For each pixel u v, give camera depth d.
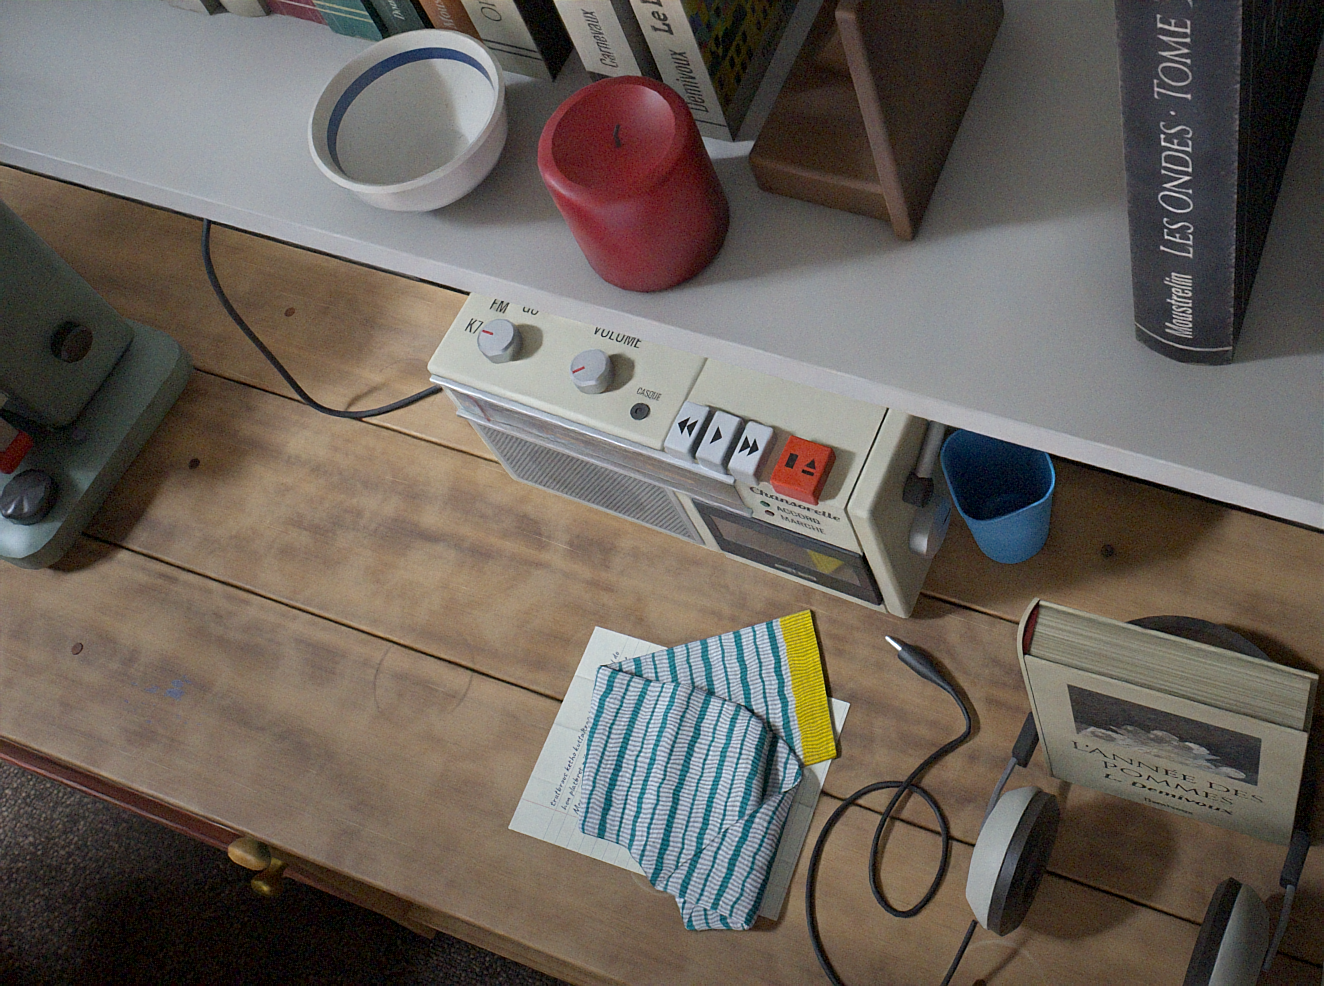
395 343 1.261
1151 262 0.542
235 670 1.120
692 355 1.030
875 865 1.005
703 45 0.622
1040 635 0.863
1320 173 0.627
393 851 1.039
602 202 0.578
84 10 0.746
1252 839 0.992
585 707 1.080
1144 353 0.590
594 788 1.036
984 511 1.129
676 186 0.588
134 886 1.732
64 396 1.174
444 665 1.107
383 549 1.161
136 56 0.726
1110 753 0.943
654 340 0.632
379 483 1.192
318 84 0.705
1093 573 1.099
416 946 1.669
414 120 0.674
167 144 0.694
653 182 0.581
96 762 1.092
